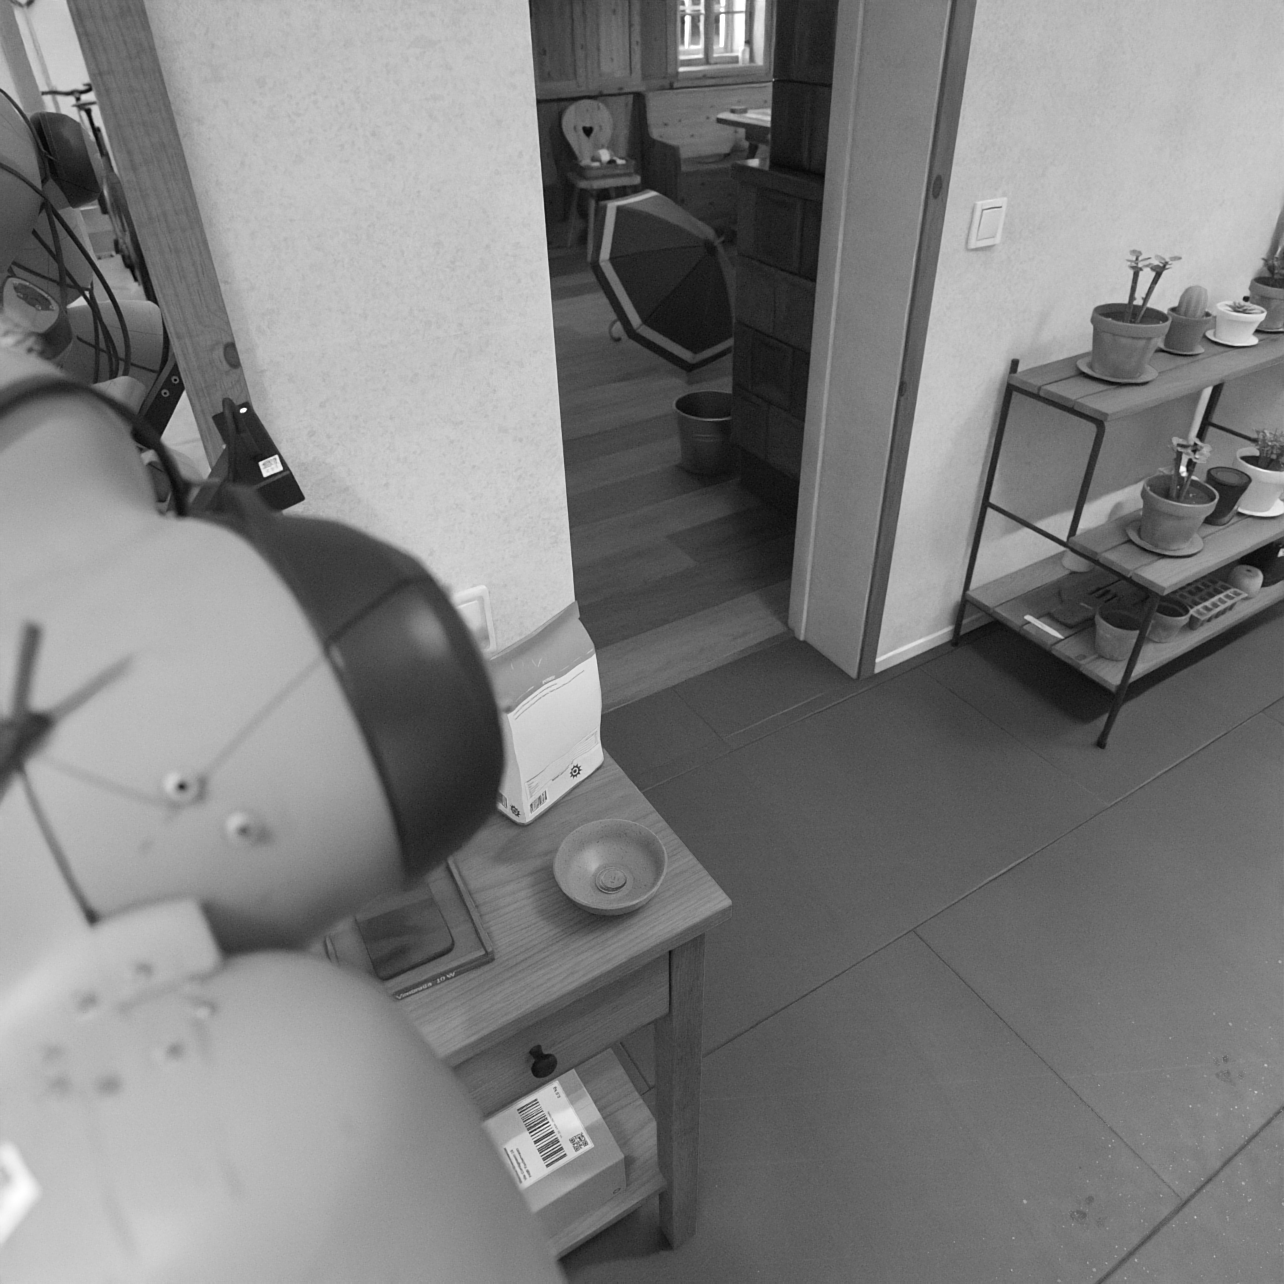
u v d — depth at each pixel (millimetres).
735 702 2362
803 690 2396
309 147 702
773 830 2016
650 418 3802
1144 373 2044
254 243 715
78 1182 140
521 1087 893
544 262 849
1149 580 1936
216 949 186
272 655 208
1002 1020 1648
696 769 2171
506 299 848
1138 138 1958
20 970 173
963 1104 1525
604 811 990
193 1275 135
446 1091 185
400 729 216
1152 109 1936
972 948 1768
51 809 179
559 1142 1196
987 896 1865
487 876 922
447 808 231
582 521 3121
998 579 2459
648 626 2631
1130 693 2365
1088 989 1691
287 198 712
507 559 996
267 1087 154
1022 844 1971
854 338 2011
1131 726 2265
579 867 915
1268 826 1996
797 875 1917
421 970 825
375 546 239
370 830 219
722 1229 1379
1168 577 1941
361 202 741
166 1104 149
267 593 218
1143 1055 1586
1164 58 1878
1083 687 2387
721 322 4173
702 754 2209
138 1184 140
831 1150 1470
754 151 5712
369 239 759
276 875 205
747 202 2735
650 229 3950
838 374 2094
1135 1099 1524
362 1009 178
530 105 772
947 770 2154
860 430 2093
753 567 2873
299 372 784
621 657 2518
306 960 191
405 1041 180
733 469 3416
